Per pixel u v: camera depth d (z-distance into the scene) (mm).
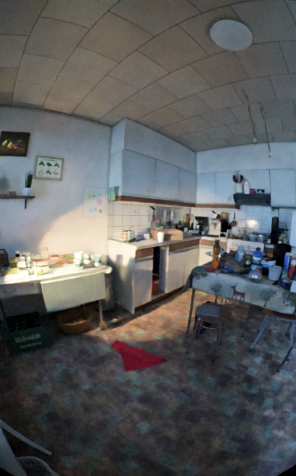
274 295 915
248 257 1431
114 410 673
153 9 351
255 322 1605
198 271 1395
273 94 951
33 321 1353
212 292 1286
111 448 353
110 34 575
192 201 3097
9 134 1229
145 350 1347
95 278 1459
